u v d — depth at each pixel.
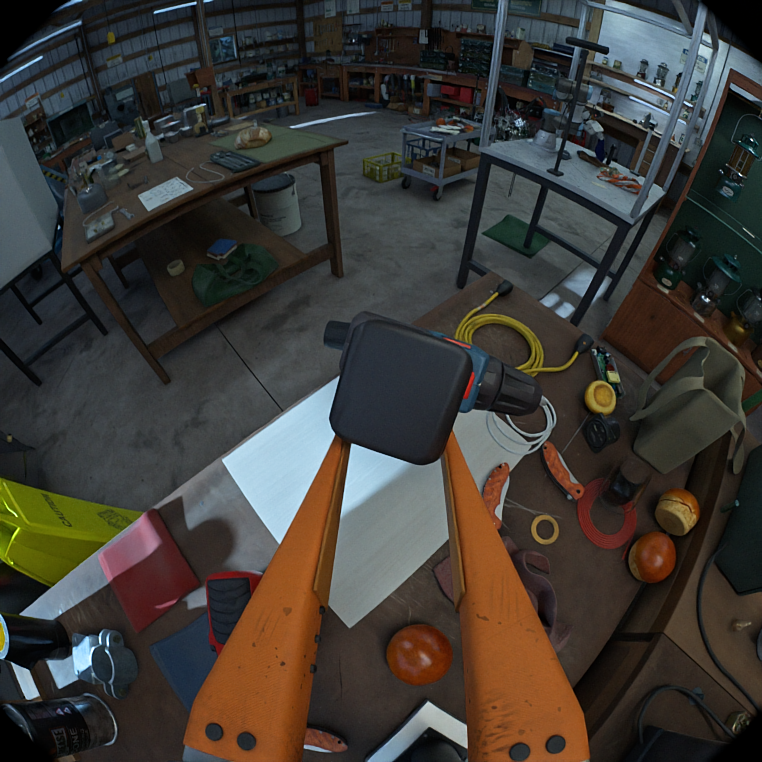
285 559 0.089
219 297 1.540
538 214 2.089
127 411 1.516
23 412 1.476
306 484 0.543
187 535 0.482
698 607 0.306
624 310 1.571
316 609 0.082
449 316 0.769
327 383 0.660
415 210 2.636
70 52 2.686
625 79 2.624
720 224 1.075
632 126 2.691
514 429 0.605
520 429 0.605
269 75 4.496
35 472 1.059
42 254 1.204
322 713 0.339
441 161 2.410
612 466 0.557
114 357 1.728
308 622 0.075
